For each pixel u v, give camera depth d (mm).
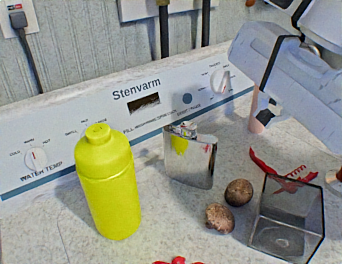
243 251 294
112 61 592
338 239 288
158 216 356
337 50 221
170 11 606
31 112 384
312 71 241
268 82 297
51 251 317
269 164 430
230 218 311
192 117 539
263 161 422
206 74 557
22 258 308
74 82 559
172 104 513
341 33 202
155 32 629
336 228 302
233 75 599
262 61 300
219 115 586
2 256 312
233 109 611
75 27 513
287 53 263
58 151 404
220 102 579
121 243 320
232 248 300
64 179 410
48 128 396
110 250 311
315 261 268
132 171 292
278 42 267
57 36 499
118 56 596
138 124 476
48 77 521
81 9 506
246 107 624
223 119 584
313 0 217
